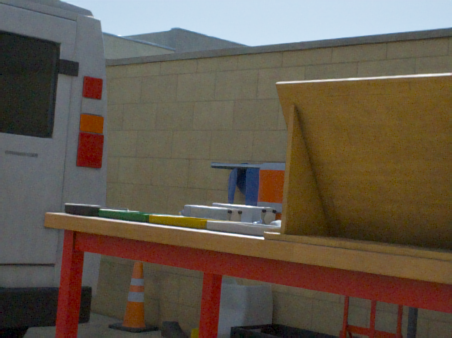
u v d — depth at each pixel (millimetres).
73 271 2156
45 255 4235
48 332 5688
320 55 5341
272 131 5572
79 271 2169
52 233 4259
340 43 5213
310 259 1561
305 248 1571
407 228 1585
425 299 1444
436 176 1494
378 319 4886
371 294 1521
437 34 4742
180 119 6211
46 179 4226
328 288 1588
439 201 1511
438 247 1554
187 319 5991
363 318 4958
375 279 1517
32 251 4184
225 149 5862
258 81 5696
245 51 5775
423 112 1459
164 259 1914
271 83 5613
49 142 4232
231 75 5880
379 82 1495
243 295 5207
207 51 6038
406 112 1482
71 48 4304
